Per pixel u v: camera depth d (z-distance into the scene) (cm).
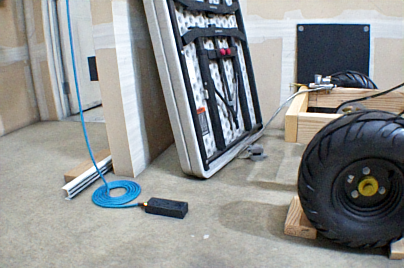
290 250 64.8
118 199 93.3
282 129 156.4
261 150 116.5
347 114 59.7
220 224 78.2
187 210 85.3
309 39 137.3
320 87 115.7
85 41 228.6
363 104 111.2
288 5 136.1
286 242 67.9
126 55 101.7
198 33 102.4
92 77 106.2
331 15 130.5
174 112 100.0
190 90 97.1
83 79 230.8
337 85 125.0
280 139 141.3
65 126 194.6
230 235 73.0
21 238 71.7
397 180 53.2
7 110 186.7
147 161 120.5
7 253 64.5
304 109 104.2
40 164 127.4
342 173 57.0
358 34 128.1
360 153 53.0
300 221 70.1
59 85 209.3
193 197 93.7
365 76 121.1
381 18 122.2
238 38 130.9
